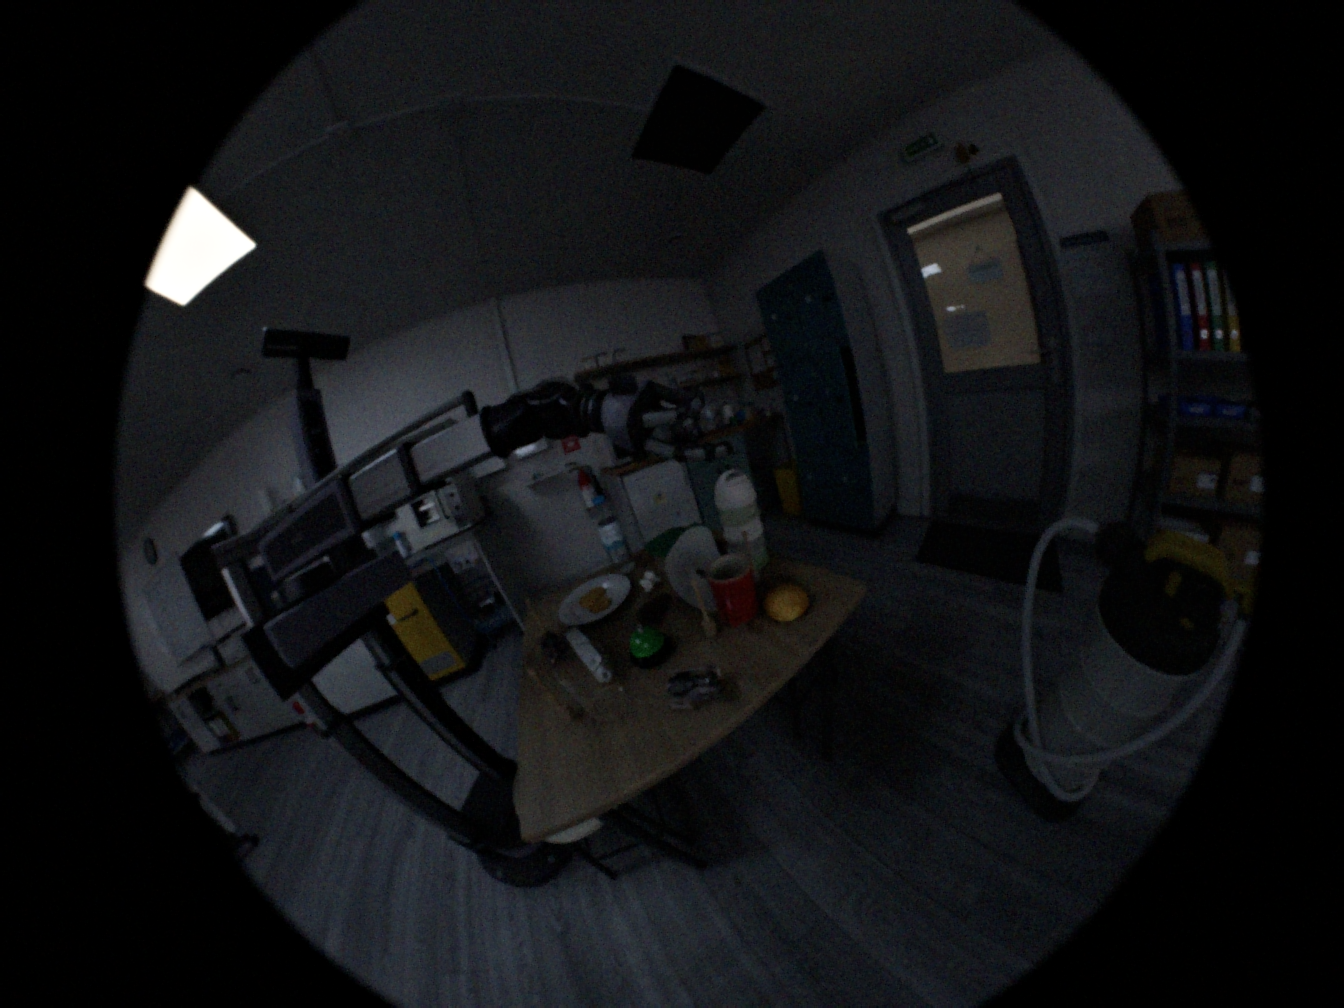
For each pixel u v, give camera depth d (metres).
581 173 0.871
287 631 0.143
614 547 0.663
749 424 2.249
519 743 0.255
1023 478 0.913
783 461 2.621
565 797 0.185
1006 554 0.893
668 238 1.698
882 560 1.363
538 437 0.353
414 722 0.887
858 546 1.582
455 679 1.273
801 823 0.424
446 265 1.033
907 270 1.071
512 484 1.904
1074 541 0.635
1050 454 0.734
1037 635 0.491
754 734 0.751
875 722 0.620
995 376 0.904
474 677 1.289
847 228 1.217
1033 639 0.493
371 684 0.891
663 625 0.455
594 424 0.318
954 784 0.317
